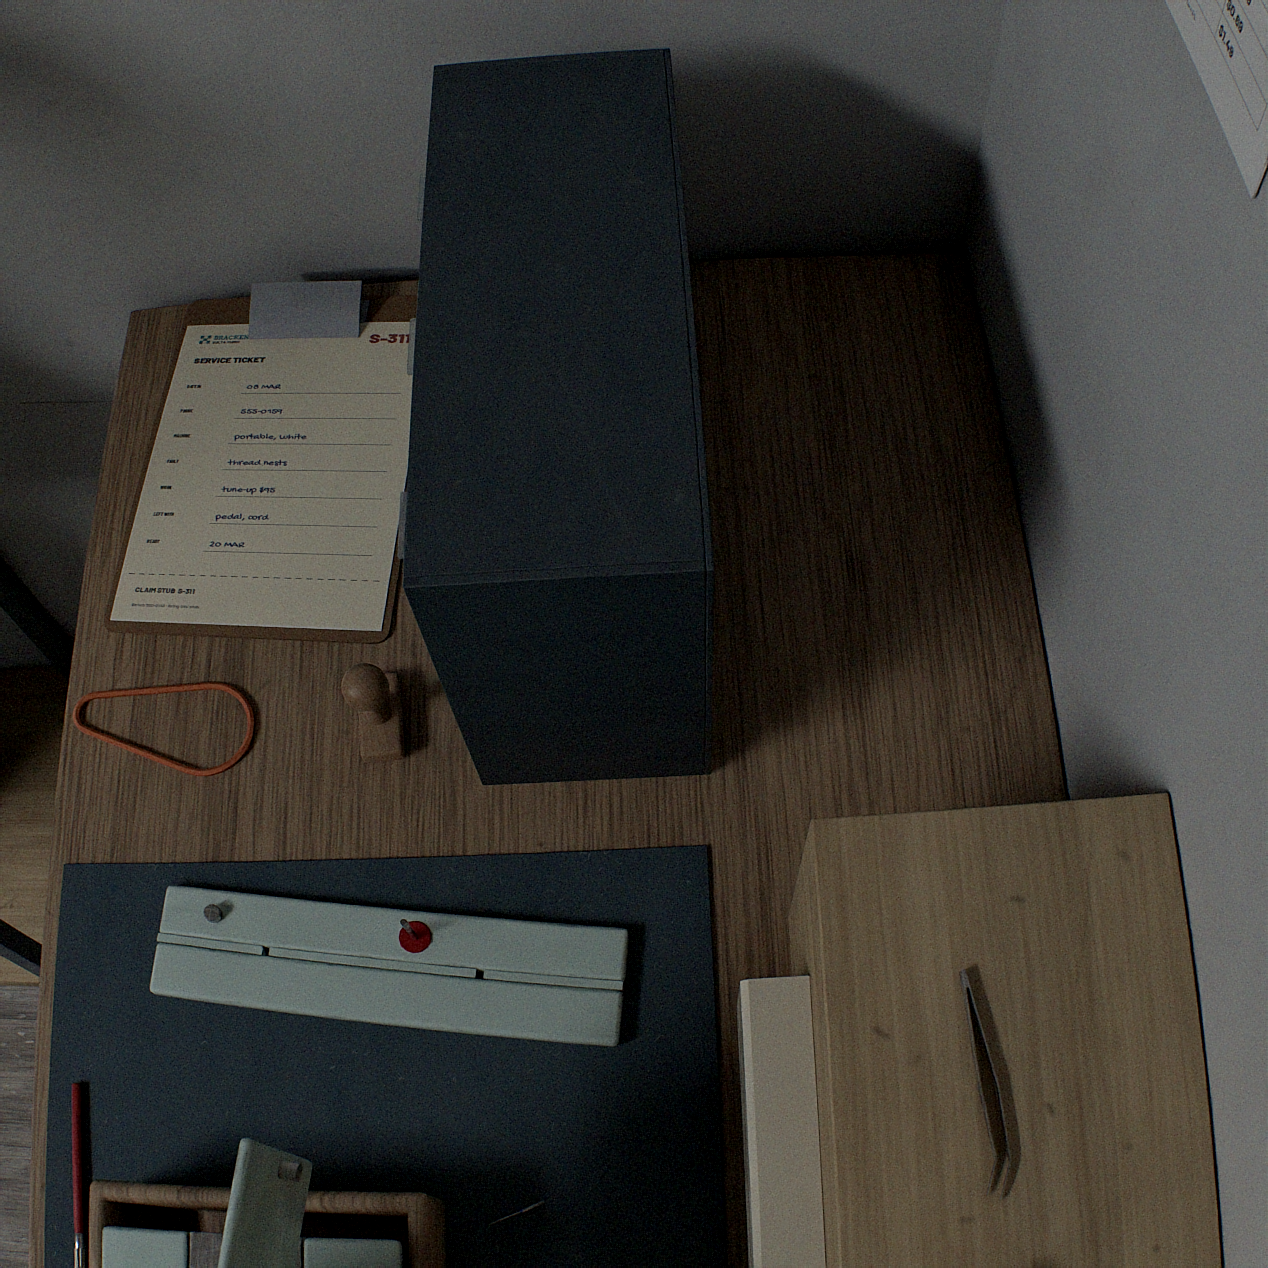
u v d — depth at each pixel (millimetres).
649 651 791
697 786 967
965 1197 655
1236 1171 623
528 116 853
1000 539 1033
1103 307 800
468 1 923
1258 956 610
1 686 1868
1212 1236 632
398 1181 862
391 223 1135
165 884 956
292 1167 674
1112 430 807
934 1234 648
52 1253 847
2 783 1805
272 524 1071
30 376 1290
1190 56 605
